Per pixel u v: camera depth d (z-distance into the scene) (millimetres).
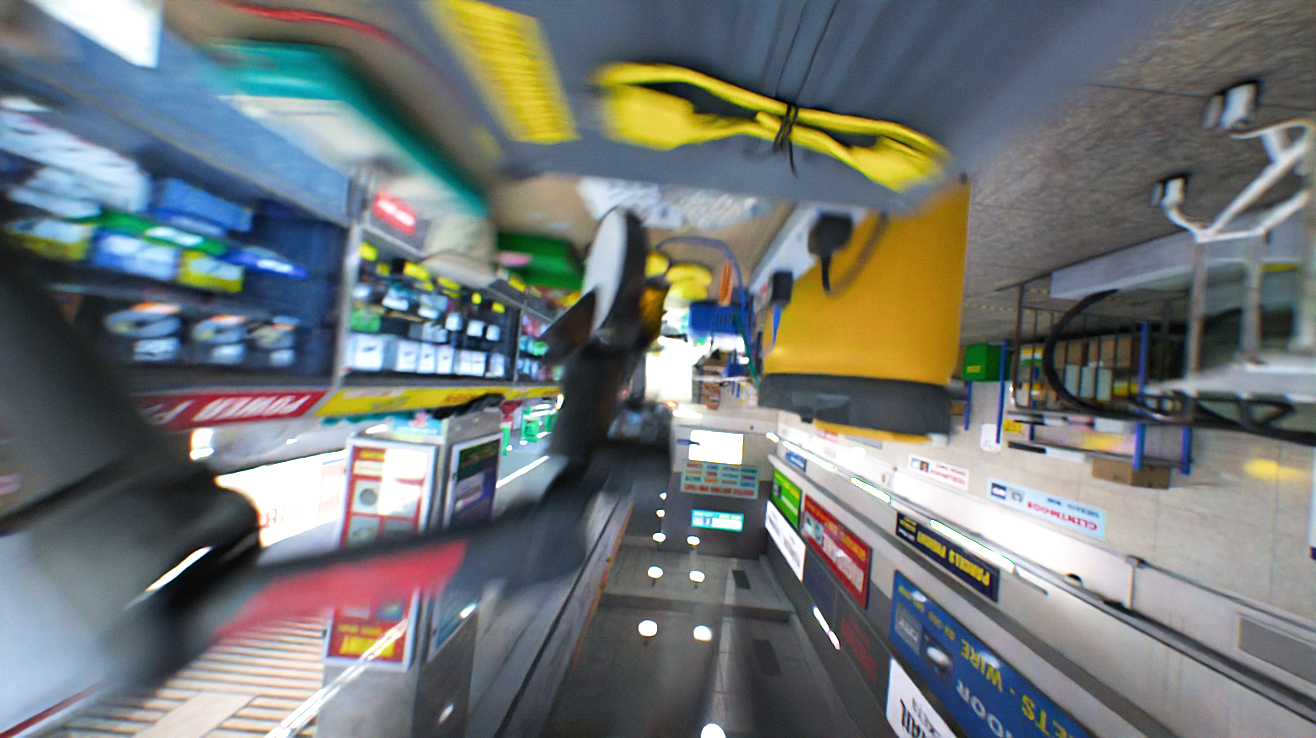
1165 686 2904
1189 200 1399
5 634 2513
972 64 91
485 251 409
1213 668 2594
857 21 85
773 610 70
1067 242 1816
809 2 82
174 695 3126
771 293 433
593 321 345
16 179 196
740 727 65
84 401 181
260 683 3318
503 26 95
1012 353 4536
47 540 161
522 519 238
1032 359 2390
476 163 311
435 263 375
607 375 280
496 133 139
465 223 389
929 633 5355
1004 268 2208
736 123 114
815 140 117
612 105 103
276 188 973
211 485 213
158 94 759
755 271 495
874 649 6522
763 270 442
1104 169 1280
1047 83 95
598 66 105
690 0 83
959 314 1388
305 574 204
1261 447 2554
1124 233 1679
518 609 4707
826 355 1385
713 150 134
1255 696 2471
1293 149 843
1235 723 2543
